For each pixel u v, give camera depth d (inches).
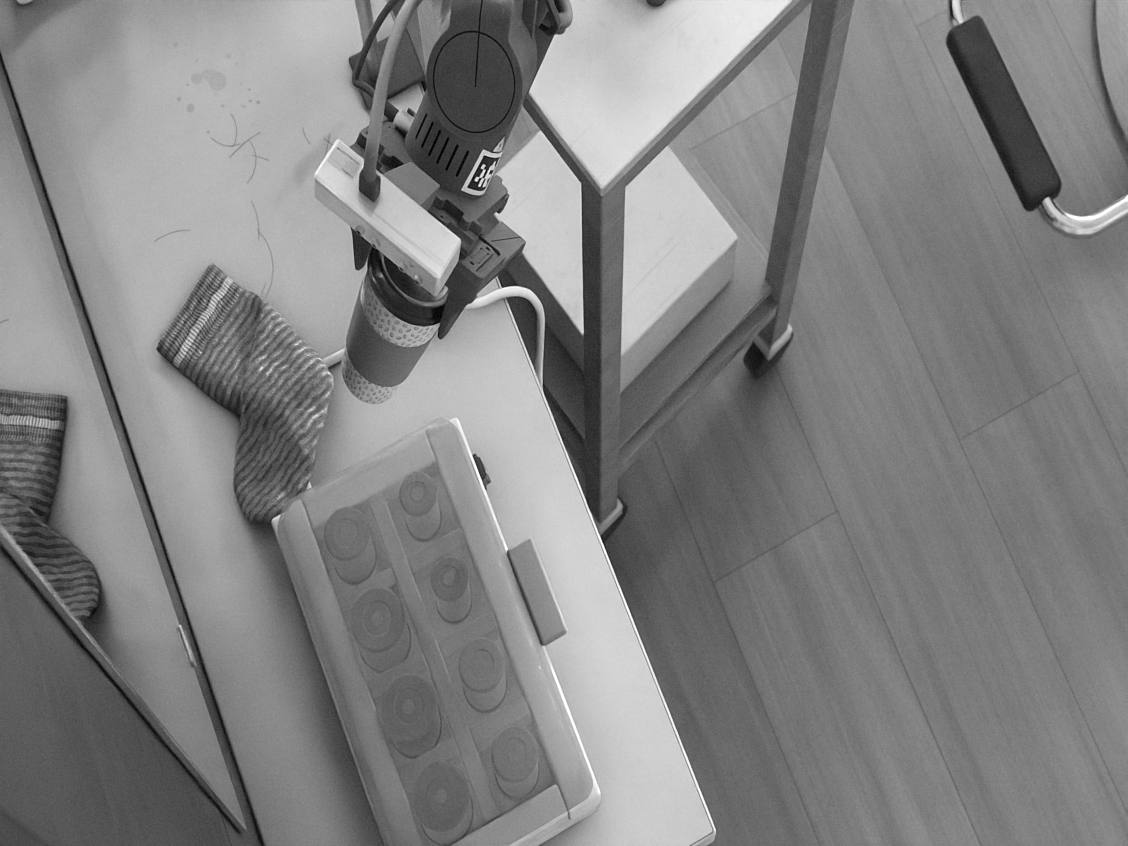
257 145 66.87
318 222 66.11
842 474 99.20
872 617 97.26
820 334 101.17
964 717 95.91
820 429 99.83
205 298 65.09
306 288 65.49
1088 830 94.43
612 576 62.83
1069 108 104.41
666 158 89.97
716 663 96.71
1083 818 94.59
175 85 67.49
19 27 68.12
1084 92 104.64
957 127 104.17
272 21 68.10
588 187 66.30
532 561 60.23
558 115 65.84
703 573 97.91
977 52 92.50
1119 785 94.99
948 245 102.41
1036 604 97.36
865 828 94.54
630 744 61.41
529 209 89.36
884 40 105.54
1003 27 105.69
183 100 67.34
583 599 62.63
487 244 48.66
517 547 60.35
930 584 97.67
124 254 65.86
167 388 64.61
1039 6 106.00
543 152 90.10
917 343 101.00
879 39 105.56
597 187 65.45
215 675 62.08
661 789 61.03
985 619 97.18
